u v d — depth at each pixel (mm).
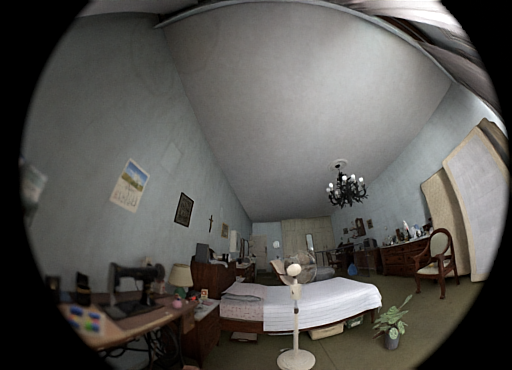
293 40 849
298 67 1093
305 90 1322
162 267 579
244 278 2140
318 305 891
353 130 1778
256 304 1026
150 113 790
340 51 868
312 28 720
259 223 7080
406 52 577
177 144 1226
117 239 454
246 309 944
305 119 1683
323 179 3100
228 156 2335
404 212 2003
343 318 735
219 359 409
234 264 1930
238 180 3072
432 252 753
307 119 1681
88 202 304
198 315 589
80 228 224
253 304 1024
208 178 2028
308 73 1140
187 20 580
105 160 434
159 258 787
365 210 3612
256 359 462
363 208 3731
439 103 857
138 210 686
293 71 1136
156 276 500
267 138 1994
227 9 569
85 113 250
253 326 809
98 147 377
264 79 1226
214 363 347
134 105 608
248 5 555
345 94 1296
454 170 652
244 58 1015
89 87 223
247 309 944
